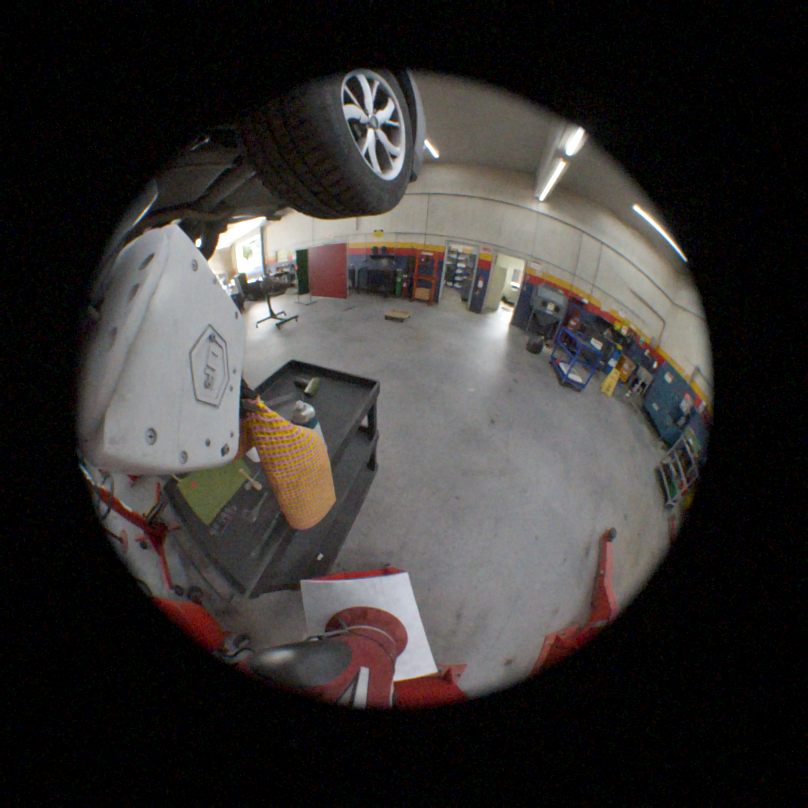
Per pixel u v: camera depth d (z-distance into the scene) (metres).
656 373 1.911
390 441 1.611
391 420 1.799
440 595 0.669
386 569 0.695
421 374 2.426
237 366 0.096
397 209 4.330
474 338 3.571
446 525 1.058
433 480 1.338
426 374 2.433
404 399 2.040
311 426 0.453
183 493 0.307
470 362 2.775
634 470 1.019
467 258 7.967
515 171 2.051
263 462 0.194
